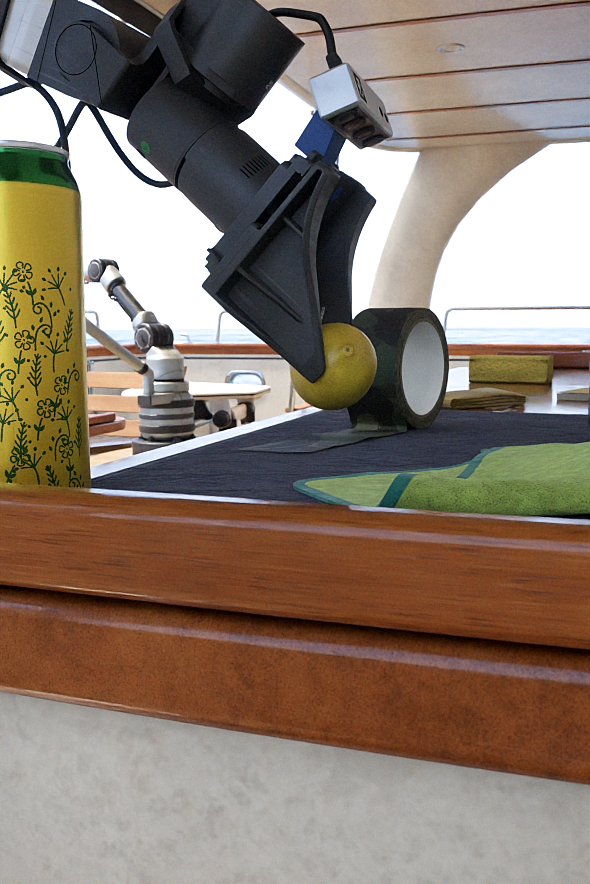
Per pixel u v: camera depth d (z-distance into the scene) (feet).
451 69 12.310
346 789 0.908
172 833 0.988
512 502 1.246
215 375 21.497
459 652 0.807
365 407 2.333
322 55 11.666
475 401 3.122
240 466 1.757
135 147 1.860
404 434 2.266
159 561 0.894
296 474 1.657
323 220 1.888
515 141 17.139
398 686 0.823
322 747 0.912
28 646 0.963
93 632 0.932
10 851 1.074
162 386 6.945
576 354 6.058
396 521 0.814
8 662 0.976
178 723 0.967
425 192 18.278
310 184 1.618
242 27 1.691
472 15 10.075
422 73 12.512
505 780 0.849
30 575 0.951
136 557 0.902
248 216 1.713
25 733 1.042
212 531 0.869
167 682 0.908
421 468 1.718
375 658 0.830
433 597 0.801
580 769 0.775
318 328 1.686
